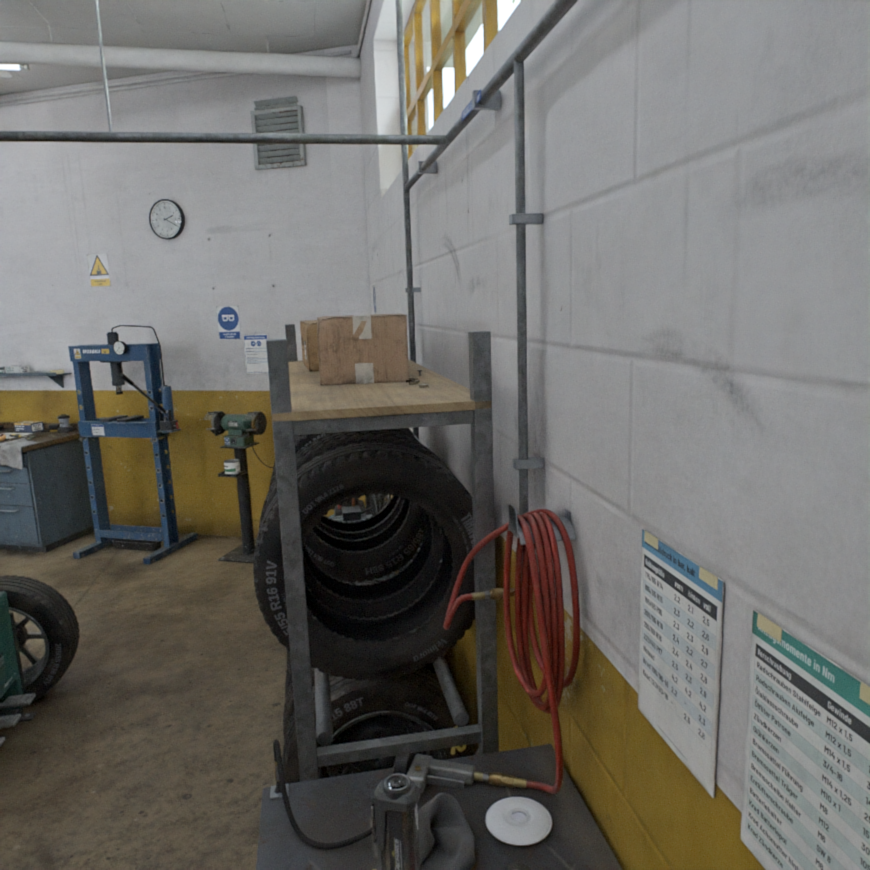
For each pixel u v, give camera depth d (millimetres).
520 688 1798
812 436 686
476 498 1526
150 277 5555
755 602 794
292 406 1491
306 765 1561
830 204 642
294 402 1554
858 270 615
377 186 4192
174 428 5278
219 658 3773
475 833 1287
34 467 5426
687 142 868
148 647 3924
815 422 680
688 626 936
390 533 2697
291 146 5024
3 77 5193
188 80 5138
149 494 5954
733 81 770
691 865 980
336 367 1870
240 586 4749
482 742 1635
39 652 3908
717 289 826
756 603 793
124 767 2891
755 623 790
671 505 968
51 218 5700
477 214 1906
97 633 4118
